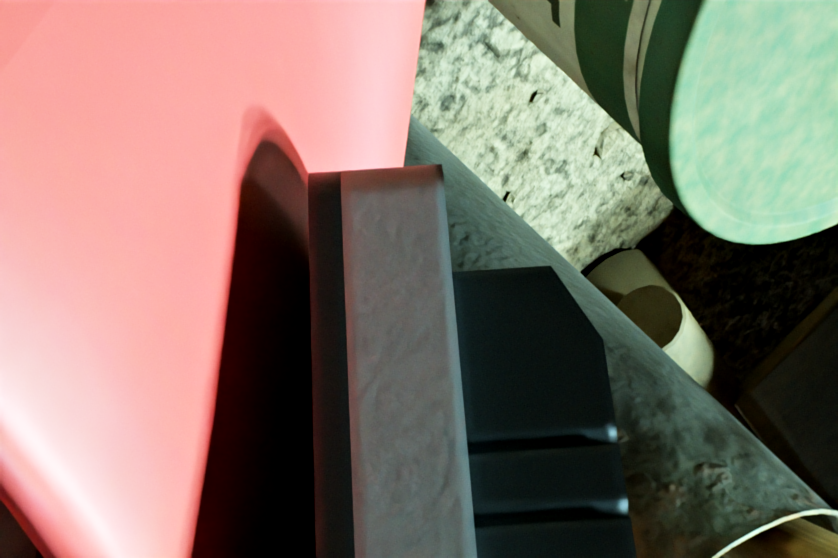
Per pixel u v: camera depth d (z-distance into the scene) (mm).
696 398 407
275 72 104
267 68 104
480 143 511
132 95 89
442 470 84
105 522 77
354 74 118
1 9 83
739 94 355
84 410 77
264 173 99
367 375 87
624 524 86
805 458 652
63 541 76
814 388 621
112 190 84
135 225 85
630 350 412
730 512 378
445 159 456
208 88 96
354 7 120
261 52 104
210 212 92
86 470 76
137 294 83
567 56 378
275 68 105
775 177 382
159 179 88
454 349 88
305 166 105
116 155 86
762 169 377
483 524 87
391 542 81
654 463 385
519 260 426
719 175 369
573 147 539
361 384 87
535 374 92
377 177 96
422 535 81
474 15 477
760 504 381
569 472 88
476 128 506
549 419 90
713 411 406
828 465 667
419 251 92
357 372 87
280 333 97
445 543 81
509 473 88
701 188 364
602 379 92
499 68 496
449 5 469
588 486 88
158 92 91
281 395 96
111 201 84
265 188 99
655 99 345
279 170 102
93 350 79
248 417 91
